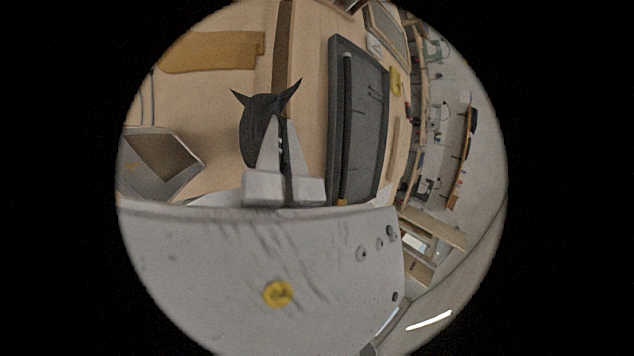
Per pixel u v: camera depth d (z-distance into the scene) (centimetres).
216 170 23.3
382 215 5.4
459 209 109.4
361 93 27.1
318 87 21.3
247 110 9.3
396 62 30.8
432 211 156.5
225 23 8.7
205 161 21.2
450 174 121.5
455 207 116.2
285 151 5.4
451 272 103.6
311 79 19.8
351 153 32.7
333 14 12.9
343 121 25.8
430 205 159.9
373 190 46.0
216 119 19.5
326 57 18.8
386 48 25.0
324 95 22.7
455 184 102.0
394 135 43.7
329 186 29.9
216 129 20.3
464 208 101.0
